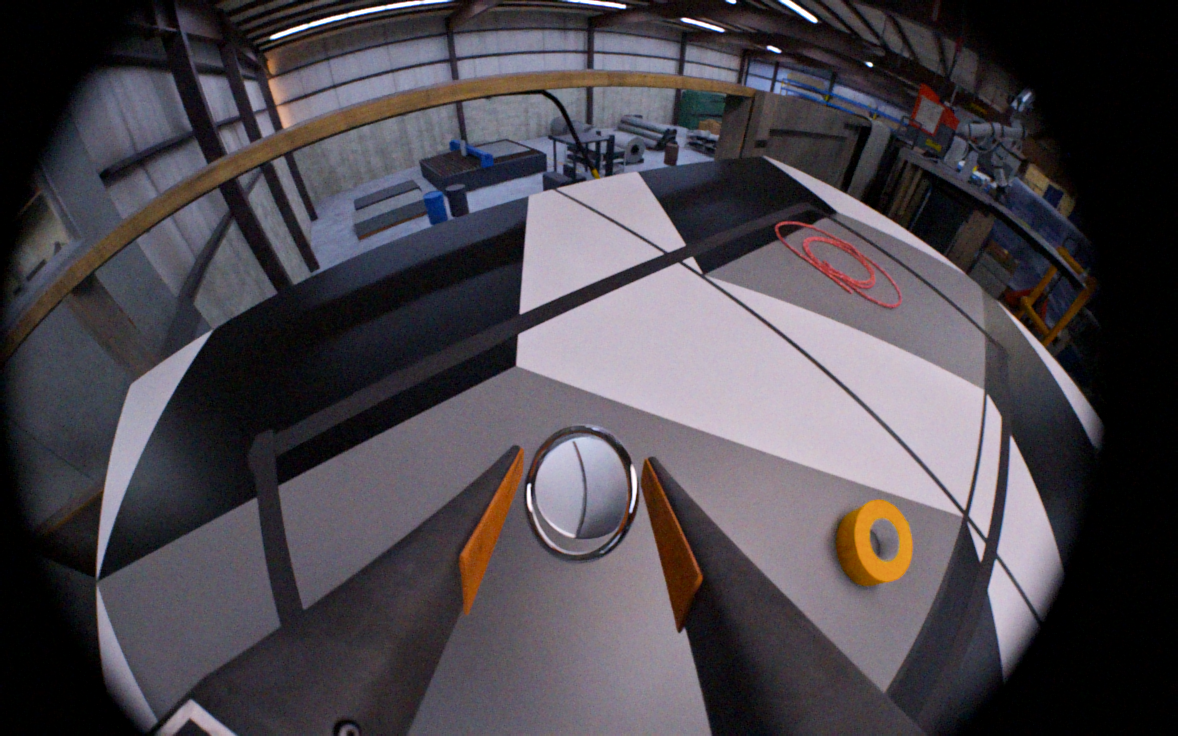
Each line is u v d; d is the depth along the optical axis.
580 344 0.324
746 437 0.253
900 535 0.160
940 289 0.409
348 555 0.198
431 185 11.406
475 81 0.504
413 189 10.465
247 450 0.248
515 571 0.197
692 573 0.055
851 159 1.746
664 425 0.264
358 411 0.278
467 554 0.058
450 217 9.346
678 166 0.686
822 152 1.297
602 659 0.158
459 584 0.056
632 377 0.297
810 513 0.205
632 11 9.847
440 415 0.276
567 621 0.175
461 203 9.020
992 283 1.598
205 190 0.356
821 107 0.986
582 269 0.404
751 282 0.389
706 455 0.245
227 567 0.176
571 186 0.585
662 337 0.327
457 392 0.291
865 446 0.235
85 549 0.418
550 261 0.417
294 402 0.285
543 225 0.481
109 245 0.270
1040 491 0.145
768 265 0.416
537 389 0.291
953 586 0.133
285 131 0.389
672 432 0.260
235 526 0.200
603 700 0.141
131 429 0.251
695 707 0.132
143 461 0.225
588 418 0.271
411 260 0.435
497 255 0.430
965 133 0.844
